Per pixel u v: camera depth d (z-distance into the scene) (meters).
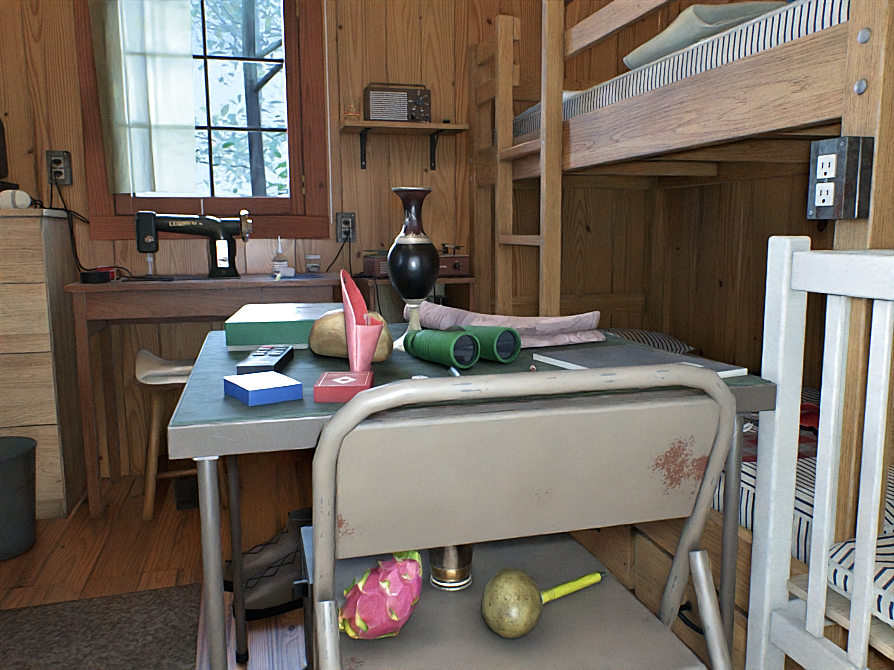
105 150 2.599
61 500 2.359
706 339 2.916
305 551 1.383
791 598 1.067
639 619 0.894
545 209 2.116
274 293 2.417
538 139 2.144
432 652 0.827
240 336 1.243
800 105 1.191
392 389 0.647
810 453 1.587
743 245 2.670
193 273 2.748
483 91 2.781
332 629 0.715
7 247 2.204
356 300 1.052
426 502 0.717
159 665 1.554
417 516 0.722
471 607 0.925
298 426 0.816
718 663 0.796
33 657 1.586
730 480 1.013
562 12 2.050
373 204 2.888
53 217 2.363
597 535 1.989
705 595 0.816
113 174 2.591
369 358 1.002
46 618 1.745
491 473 0.720
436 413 0.857
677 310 3.108
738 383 0.967
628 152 1.738
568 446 0.729
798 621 1.004
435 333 1.106
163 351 2.758
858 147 1.031
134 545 2.162
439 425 0.677
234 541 1.532
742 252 2.678
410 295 1.233
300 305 1.503
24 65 2.515
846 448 1.113
